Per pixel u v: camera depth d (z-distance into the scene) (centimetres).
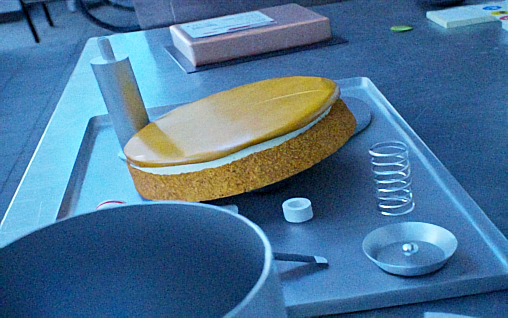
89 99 98.6
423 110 78.6
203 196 60.5
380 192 62.0
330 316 47.3
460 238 53.6
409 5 124.5
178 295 41.1
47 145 84.1
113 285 40.1
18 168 287.3
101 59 71.3
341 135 62.9
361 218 58.3
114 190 69.6
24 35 527.0
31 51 475.9
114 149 79.6
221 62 106.2
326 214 59.7
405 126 72.1
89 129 84.4
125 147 68.1
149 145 65.8
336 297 48.9
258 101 67.9
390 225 53.7
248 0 134.7
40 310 37.7
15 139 319.7
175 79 102.0
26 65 442.4
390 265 48.8
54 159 79.7
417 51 99.0
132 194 68.3
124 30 486.6
